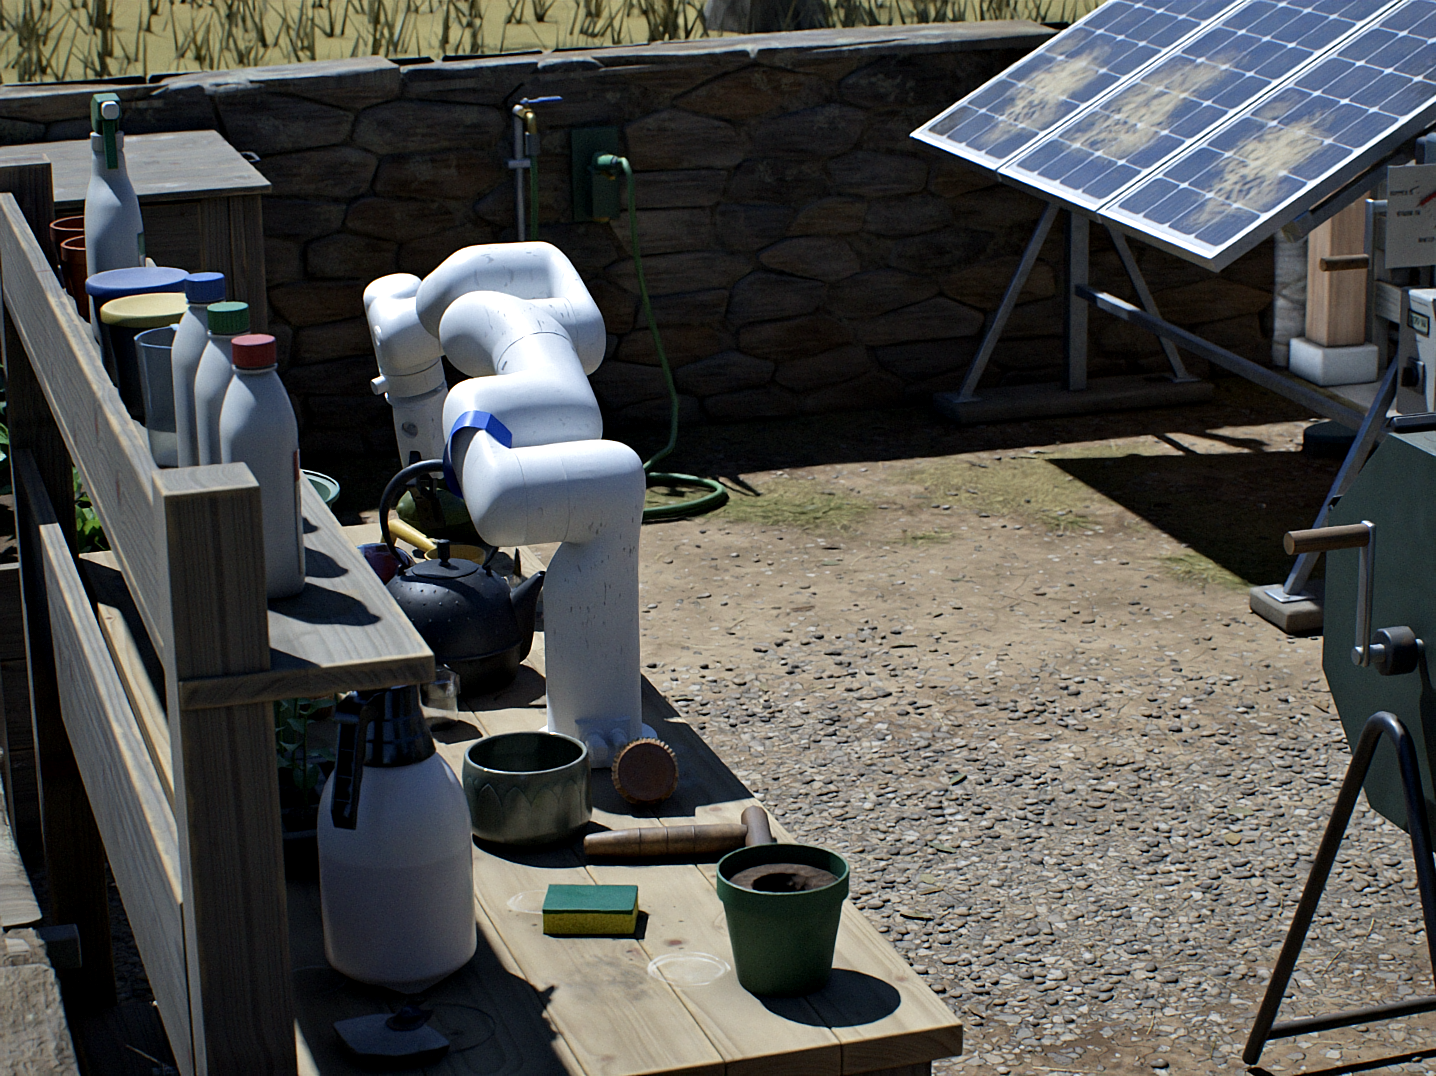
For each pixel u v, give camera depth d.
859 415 7.884
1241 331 8.186
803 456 7.496
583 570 2.990
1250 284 8.180
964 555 6.681
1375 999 4.487
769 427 7.775
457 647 3.208
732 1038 2.445
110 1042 3.756
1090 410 7.846
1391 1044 4.343
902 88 7.715
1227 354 7.034
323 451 7.509
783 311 7.770
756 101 7.613
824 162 7.721
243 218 6.437
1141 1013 4.463
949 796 5.300
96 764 2.908
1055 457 7.468
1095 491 7.162
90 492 2.717
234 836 2.234
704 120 7.574
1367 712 3.932
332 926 2.518
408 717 2.485
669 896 2.723
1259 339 8.213
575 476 2.960
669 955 2.601
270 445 2.327
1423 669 3.781
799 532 6.862
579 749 2.873
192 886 2.235
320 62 7.414
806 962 2.505
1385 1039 4.359
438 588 3.220
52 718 3.739
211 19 14.887
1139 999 4.509
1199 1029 4.406
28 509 3.451
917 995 2.517
